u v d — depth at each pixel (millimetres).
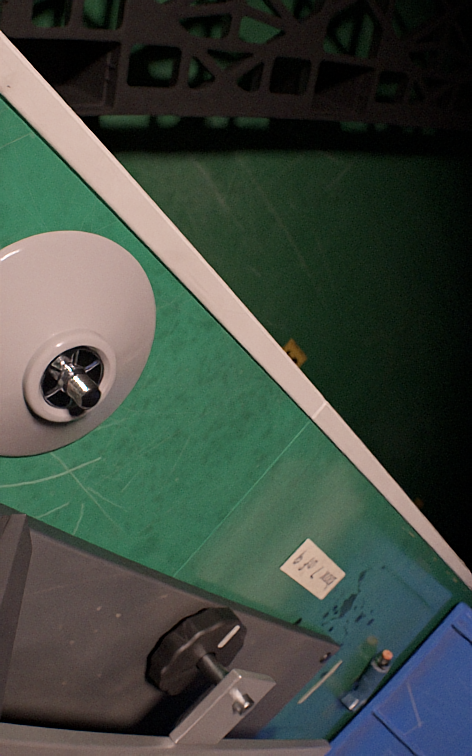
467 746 597
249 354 285
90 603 281
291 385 310
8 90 171
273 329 1562
